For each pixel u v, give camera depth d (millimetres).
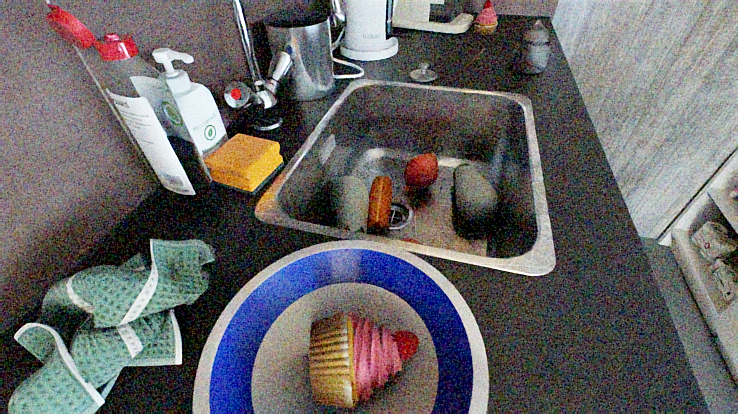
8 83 294
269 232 404
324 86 656
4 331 317
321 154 572
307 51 597
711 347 1133
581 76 1134
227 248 387
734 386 1043
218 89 547
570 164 491
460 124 724
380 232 629
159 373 287
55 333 269
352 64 783
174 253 310
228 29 547
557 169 483
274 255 378
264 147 466
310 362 219
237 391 225
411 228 635
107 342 266
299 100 658
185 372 287
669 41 1008
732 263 1253
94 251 388
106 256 383
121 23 380
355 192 607
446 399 219
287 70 577
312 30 580
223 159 447
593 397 266
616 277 347
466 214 610
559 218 411
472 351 225
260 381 241
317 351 222
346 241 299
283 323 273
